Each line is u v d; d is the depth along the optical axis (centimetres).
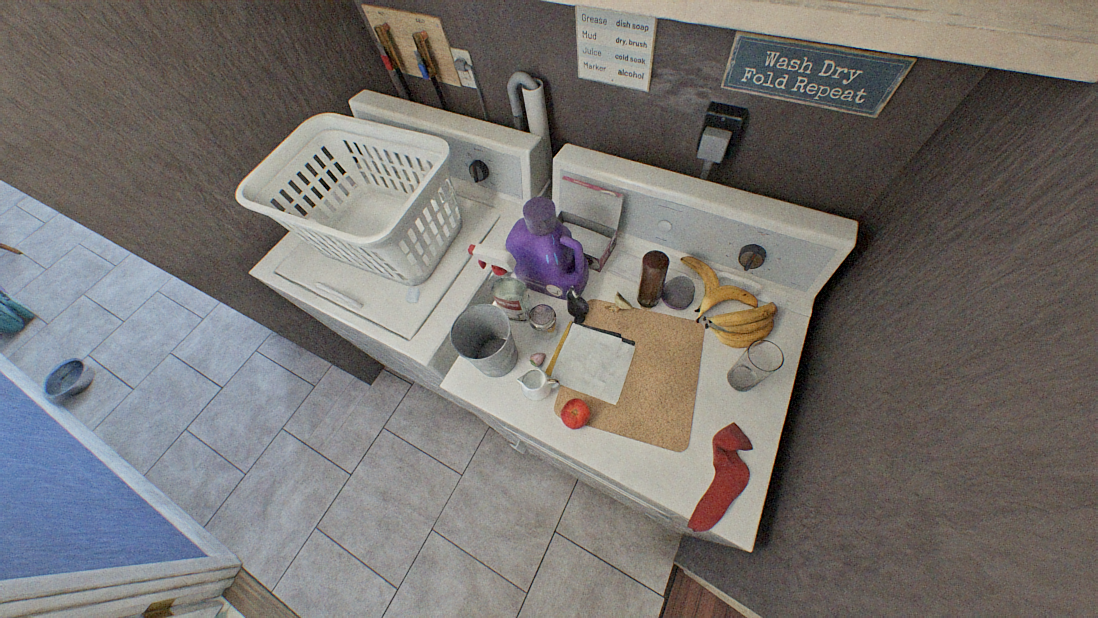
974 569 35.2
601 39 93.1
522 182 112.5
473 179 120.9
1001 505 35.1
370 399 190.1
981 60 45.8
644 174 96.6
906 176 82.4
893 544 45.6
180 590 137.7
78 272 250.8
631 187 96.7
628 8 58.8
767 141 95.4
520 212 117.3
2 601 96.3
